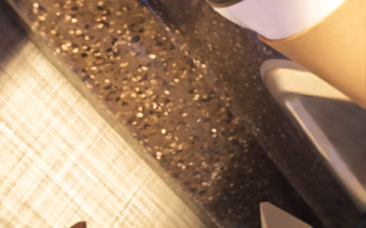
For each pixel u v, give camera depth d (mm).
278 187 540
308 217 561
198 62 484
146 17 461
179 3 443
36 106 450
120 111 459
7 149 443
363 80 271
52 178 462
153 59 467
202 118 494
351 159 464
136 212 500
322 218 568
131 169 493
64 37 432
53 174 462
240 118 511
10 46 436
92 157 476
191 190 497
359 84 274
